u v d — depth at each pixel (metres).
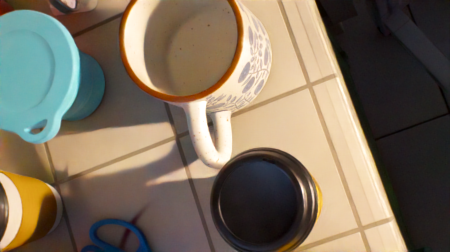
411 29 1.149
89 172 0.549
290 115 0.506
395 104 1.286
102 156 0.547
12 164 0.570
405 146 1.275
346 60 1.199
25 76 0.481
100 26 0.556
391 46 1.296
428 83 1.272
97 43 0.556
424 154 1.264
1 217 0.456
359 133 0.500
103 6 0.557
